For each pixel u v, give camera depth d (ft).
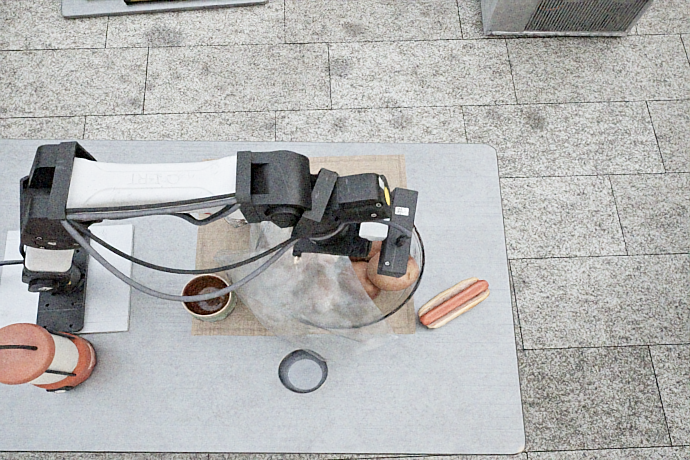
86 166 2.007
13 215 3.496
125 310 3.265
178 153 3.656
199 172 2.026
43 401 3.115
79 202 1.964
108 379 3.159
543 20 6.699
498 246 3.453
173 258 3.409
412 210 2.493
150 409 3.105
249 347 3.227
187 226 3.481
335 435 3.067
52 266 2.746
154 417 3.091
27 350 2.637
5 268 3.346
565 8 6.498
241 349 3.223
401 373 3.184
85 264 3.326
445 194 3.571
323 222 2.317
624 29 6.878
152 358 3.201
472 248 3.447
